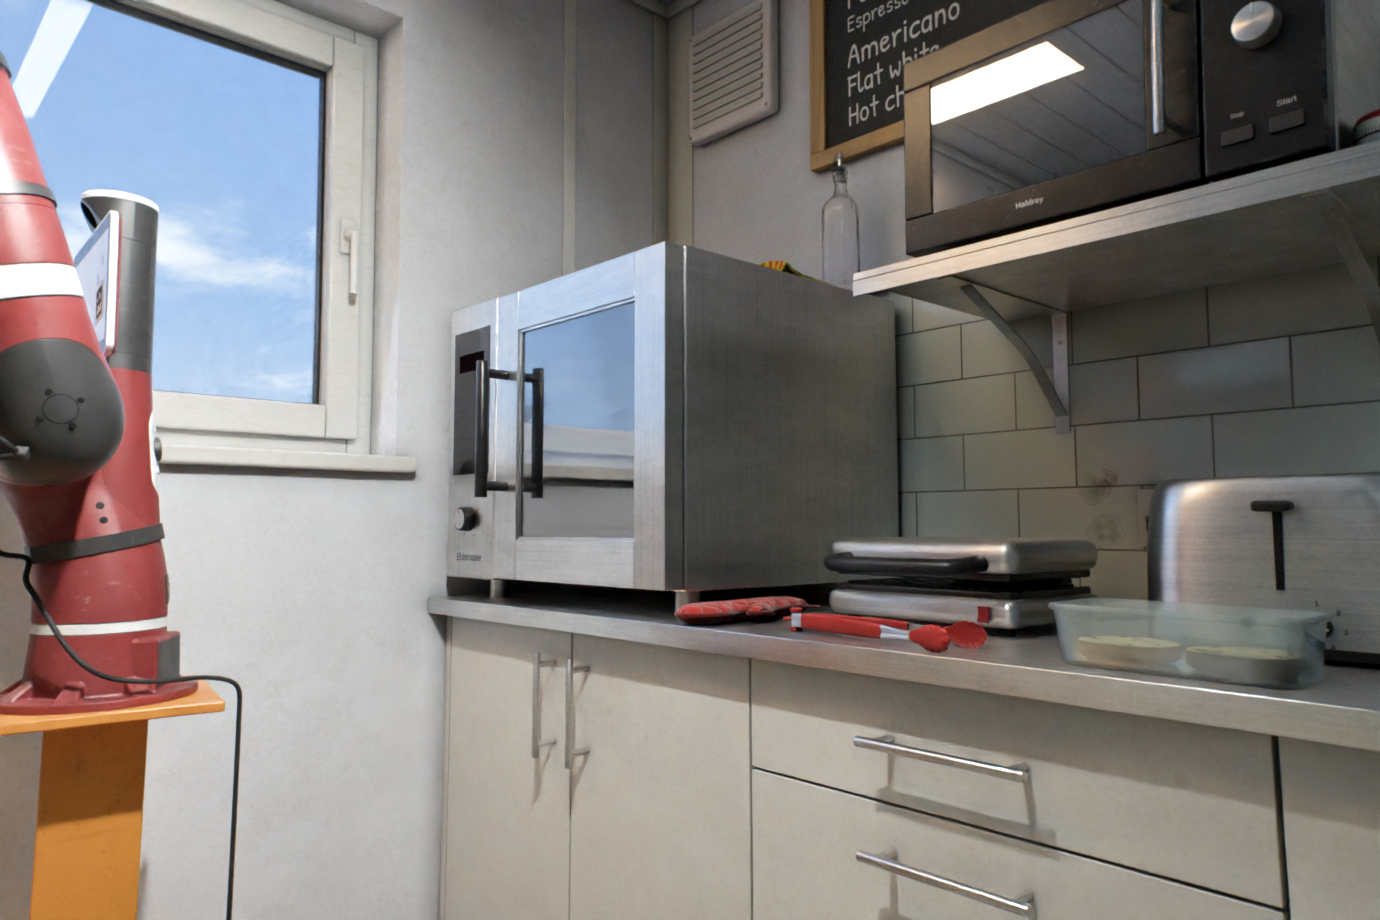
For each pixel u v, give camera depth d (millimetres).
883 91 1831
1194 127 1036
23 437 913
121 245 1072
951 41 1724
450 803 1791
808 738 1157
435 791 1810
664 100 2321
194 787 1531
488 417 1718
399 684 1772
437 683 1824
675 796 1329
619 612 1482
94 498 1105
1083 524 1504
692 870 1296
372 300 1896
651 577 1357
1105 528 1478
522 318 1652
